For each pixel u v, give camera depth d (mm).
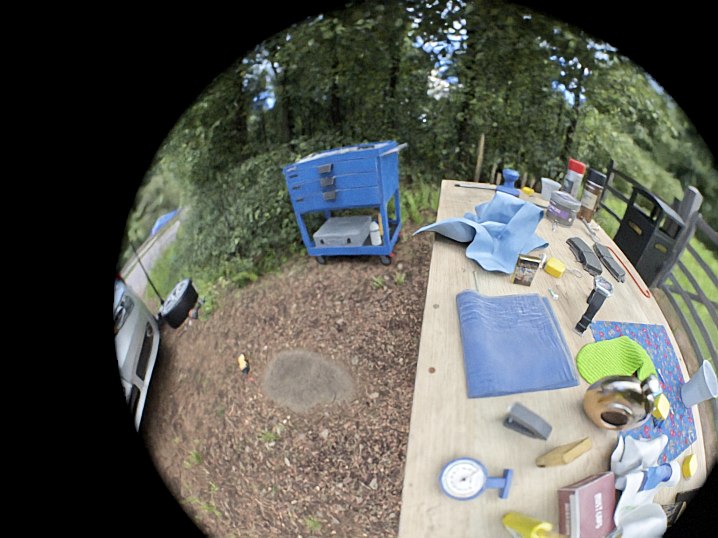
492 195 657
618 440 174
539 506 142
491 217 412
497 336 280
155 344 619
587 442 140
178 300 1093
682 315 1158
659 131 2723
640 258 1350
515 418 181
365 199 1208
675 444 132
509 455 188
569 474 162
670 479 74
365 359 1154
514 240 368
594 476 141
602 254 426
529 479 166
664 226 1308
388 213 2193
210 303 1376
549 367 250
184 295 1177
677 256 1178
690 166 2852
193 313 1212
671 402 184
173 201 9091
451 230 384
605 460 162
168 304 1068
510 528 118
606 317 315
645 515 66
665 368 231
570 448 141
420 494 162
